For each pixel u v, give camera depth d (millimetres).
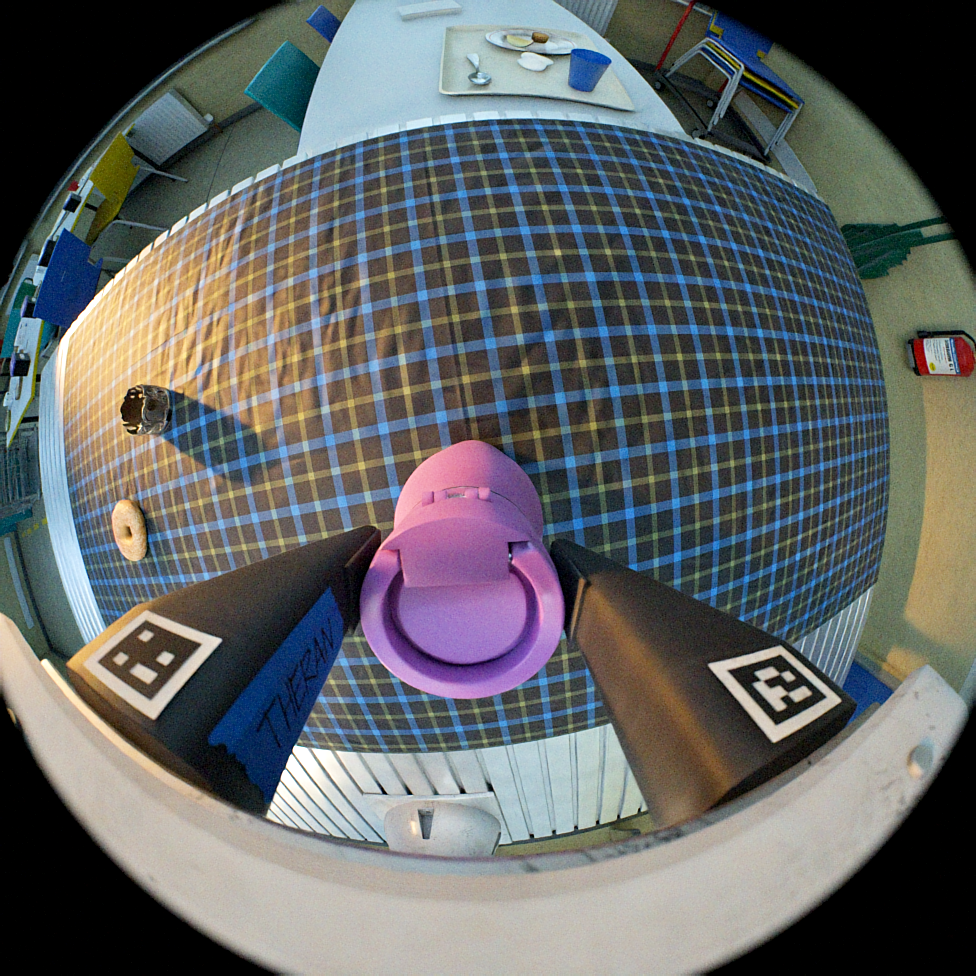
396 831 351
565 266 308
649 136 274
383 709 374
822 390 336
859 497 365
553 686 376
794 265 306
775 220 294
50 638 1238
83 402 288
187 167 809
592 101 310
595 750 401
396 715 376
